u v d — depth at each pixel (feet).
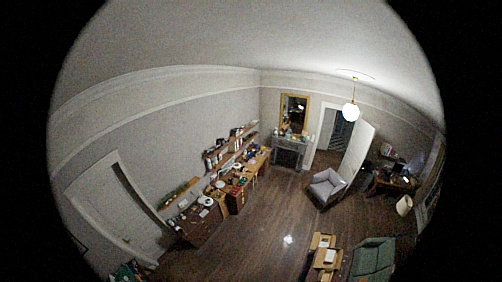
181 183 5.622
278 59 4.060
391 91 3.058
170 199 4.701
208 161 6.794
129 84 2.513
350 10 0.321
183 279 3.416
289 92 9.972
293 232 6.661
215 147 6.828
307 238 6.042
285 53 2.942
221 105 7.112
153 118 3.785
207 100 6.049
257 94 10.939
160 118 4.057
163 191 4.670
